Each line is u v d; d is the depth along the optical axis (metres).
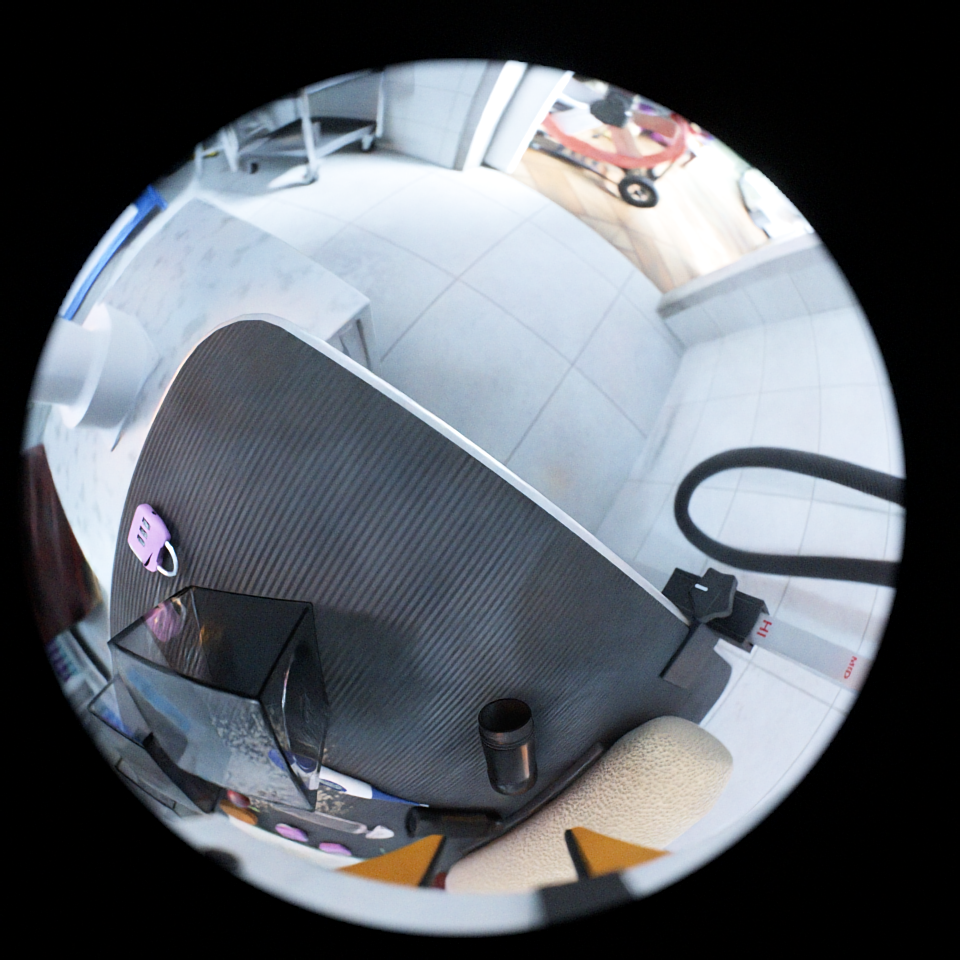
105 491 0.186
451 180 0.665
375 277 0.678
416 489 0.141
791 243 0.195
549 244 0.754
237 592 0.128
